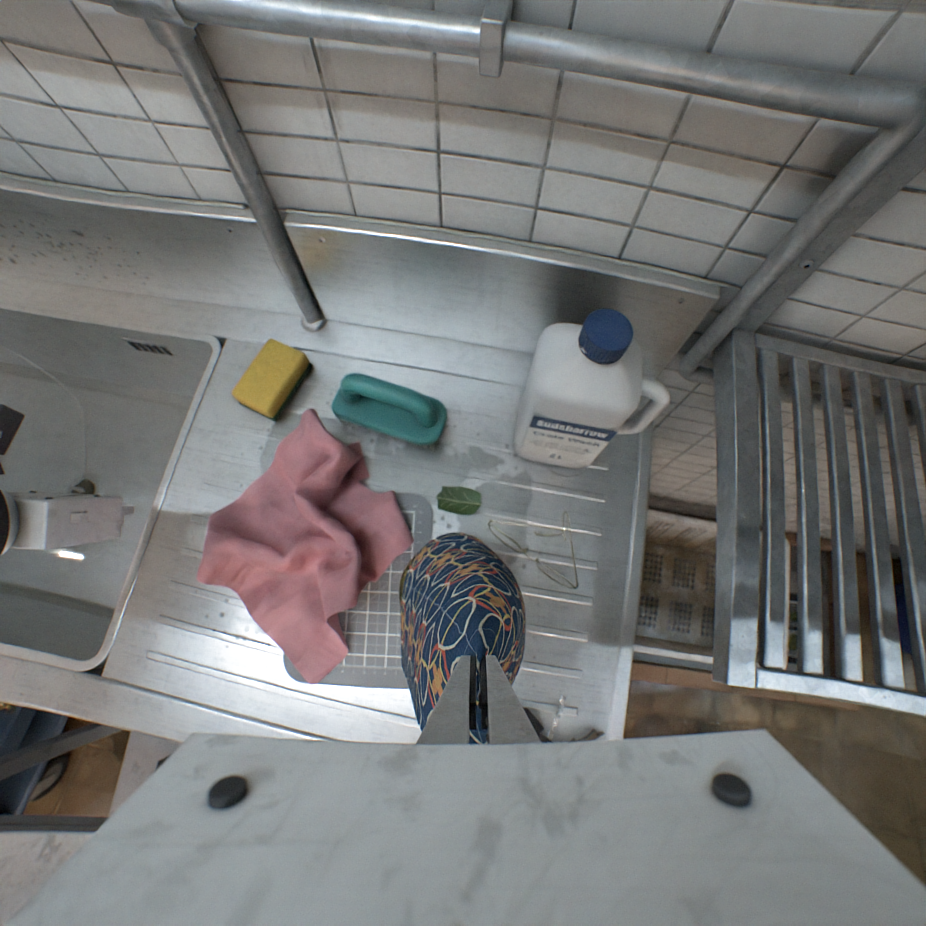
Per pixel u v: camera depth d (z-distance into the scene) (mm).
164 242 569
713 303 501
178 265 614
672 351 605
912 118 275
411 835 64
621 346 393
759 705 1295
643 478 628
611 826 65
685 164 375
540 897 54
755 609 432
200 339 682
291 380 630
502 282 545
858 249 412
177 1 290
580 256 500
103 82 394
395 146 414
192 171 476
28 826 563
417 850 61
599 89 332
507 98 353
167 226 538
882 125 282
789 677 411
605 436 503
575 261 498
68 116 435
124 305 700
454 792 73
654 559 1382
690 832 63
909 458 489
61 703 514
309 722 523
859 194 347
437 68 339
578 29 296
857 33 272
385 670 540
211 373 665
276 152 439
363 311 656
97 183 514
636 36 294
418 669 256
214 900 54
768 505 468
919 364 544
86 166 492
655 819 66
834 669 1271
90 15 346
